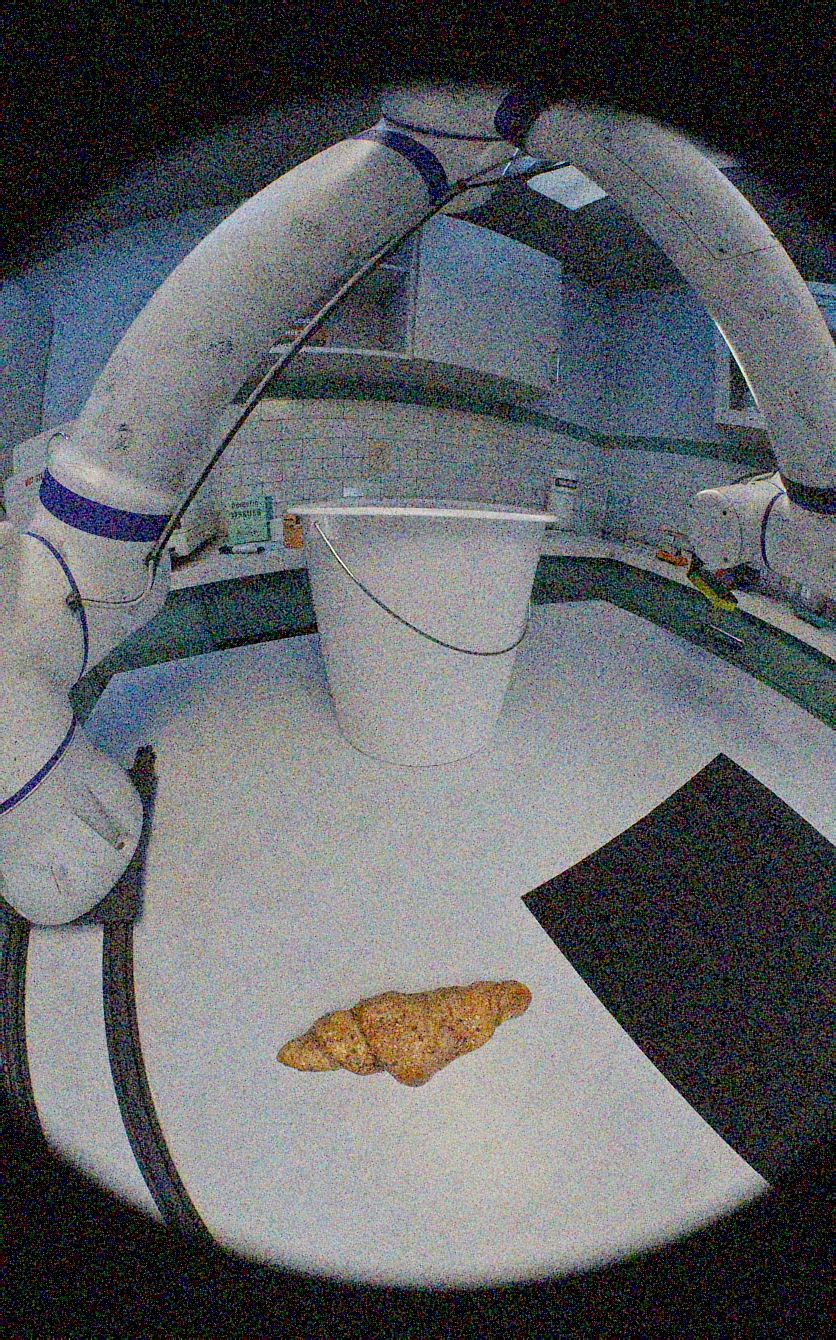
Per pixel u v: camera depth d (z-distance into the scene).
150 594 0.301
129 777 0.262
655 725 0.466
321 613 0.325
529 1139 0.088
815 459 0.133
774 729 0.457
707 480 1.128
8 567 0.109
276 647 0.631
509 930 0.229
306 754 0.391
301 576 0.756
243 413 0.201
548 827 0.318
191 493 0.229
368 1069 0.120
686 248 0.067
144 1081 0.074
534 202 0.436
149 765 0.309
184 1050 0.112
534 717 0.476
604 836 0.306
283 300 0.150
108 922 0.159
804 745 0.413
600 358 1.268
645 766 0.391
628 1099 0.100
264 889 0.243
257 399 0.199
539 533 0.295
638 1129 0.076
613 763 0.397
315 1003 0.170
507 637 0.334
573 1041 0.148
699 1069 0.101
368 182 0.072
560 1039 0.151
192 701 0.465
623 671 0.611
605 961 0.198
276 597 0.752
